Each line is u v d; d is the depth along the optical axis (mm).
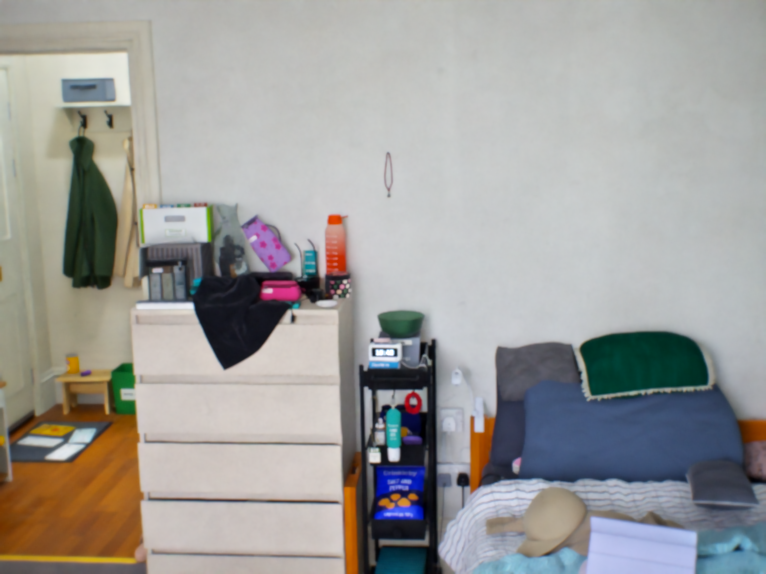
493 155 3627
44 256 6095
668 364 3428
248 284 3418
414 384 3380
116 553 4158
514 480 3269
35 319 5999
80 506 4649
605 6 3496
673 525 2905
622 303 3684
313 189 3709
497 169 3635
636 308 3683
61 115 5923
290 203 3727
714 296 3649
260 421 3447
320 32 3601
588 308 3699
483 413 3748
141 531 4366
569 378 3548
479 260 3703
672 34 3494
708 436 3331
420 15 3559
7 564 4080
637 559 2535
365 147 3663
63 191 6009
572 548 2754
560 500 2836
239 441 3506
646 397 3447
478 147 3626
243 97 3669
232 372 3423
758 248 3603
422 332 3773
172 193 3760
